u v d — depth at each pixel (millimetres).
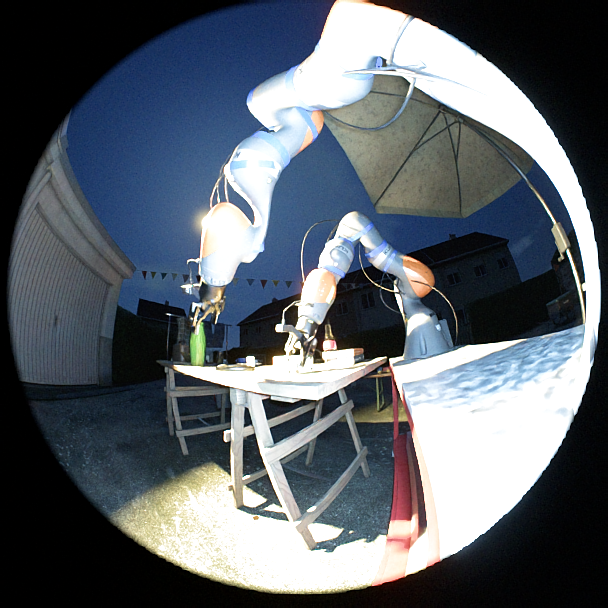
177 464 614
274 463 375
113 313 2192
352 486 559
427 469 61
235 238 373
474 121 511
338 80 131
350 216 749
